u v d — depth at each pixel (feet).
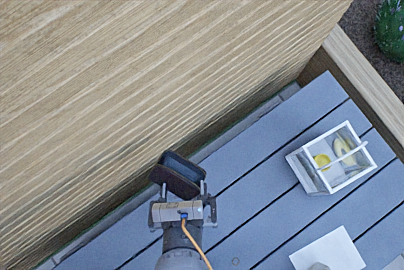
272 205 3.690
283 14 2.537
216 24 1.923
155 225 2.515
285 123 3.822
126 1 1.264
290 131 3.809
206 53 2.201
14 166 1.845
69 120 1.838
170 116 2.904
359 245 3.628
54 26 1.140
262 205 3.690
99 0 1.170
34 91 1.386
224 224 3.662
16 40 1.100
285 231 3.650
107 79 1.682
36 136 1.723
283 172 3.742
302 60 4.572
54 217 3.361
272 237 3.642
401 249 3.621
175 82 2.280
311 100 3.860
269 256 3.619
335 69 4.560
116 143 2.605
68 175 2.557
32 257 4.489
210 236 3.644
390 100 4.379
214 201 2.573
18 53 1.141
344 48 4.482
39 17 1.110
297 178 3.732
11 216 2.521
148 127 2.803
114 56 1.540
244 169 3.747
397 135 4.313
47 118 1.648
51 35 1.168
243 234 3.646
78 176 2.745
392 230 3.650
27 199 2.428
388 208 3.684
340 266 3.597
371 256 3.612
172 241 2.314
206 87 2.854
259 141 3.793
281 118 3.830
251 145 3.786
